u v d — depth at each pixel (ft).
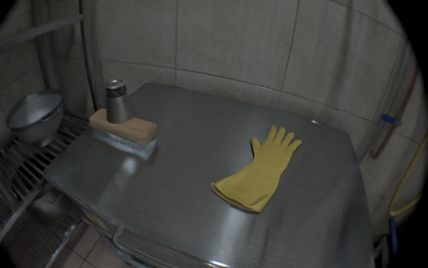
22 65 2.549
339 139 1.915
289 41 1.872
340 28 1.539
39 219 2.545
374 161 2.178
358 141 2.151
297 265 0.926
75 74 3.298
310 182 1.443
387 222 2.645
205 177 1.462
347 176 1.486
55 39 2.956
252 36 1.995
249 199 1.285
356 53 1.603
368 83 1.710
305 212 1.227
